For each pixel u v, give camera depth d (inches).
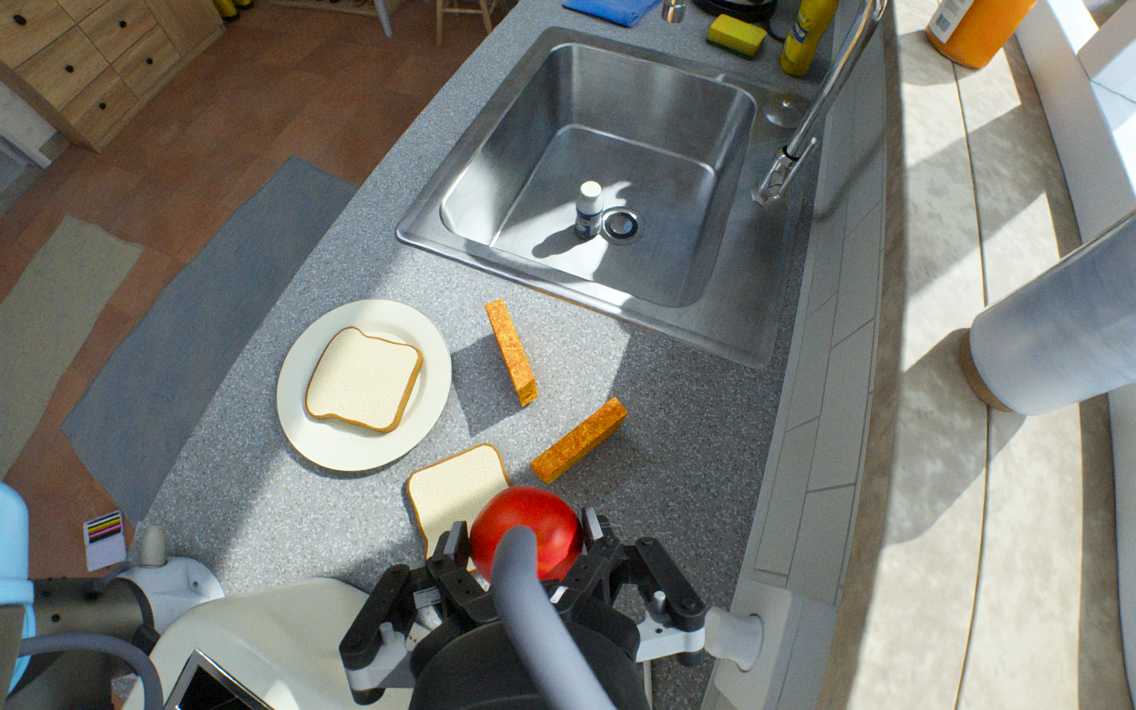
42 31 55.07
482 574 8.91
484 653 4.26
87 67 63.69
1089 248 5.86
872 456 8.52
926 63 13.49
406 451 16.96
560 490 17.24
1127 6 9.92
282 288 60.93
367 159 71.66
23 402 51.37
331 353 18.40
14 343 55.29
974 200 10.81
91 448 49.61
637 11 30.74
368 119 75.84
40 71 56.80
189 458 17.02
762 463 17.86
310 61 83.53
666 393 19.02
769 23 30.89
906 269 9.73
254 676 8.12
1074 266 6.06
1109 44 10.29
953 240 10.14
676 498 17.22
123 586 11.44
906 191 10.80
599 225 29.56
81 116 66.16
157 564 13.54
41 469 47.65
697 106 29.96
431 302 20.52
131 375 54.41
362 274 21.05
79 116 65.79
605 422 15.61
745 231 22.67
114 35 65.92
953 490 7.60
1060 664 6.12
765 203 20.94
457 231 25.28
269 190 68.56
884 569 7.02
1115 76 10.42
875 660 6.39
